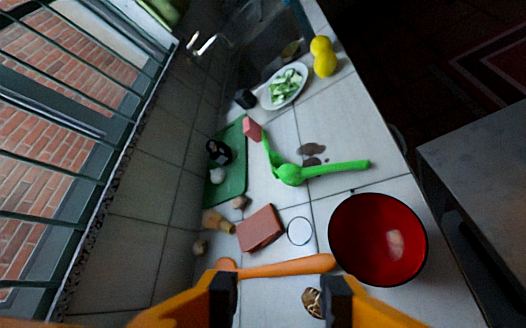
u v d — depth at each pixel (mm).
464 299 204
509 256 211
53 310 307
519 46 853
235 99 685
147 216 503
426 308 221
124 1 743
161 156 602
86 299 355
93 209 436
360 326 62
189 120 757
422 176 393
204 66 981
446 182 279
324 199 371
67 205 457
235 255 458
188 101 792
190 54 922
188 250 559
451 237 657
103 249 405
